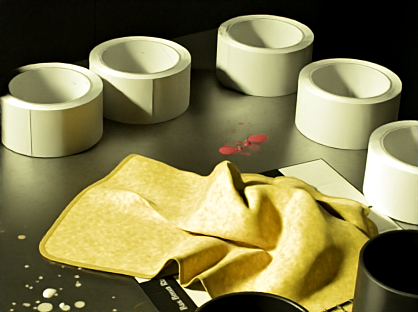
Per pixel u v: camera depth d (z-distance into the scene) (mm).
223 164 956
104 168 1039
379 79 1128
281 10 2757
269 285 869
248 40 1238
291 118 1138
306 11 2806
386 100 1072
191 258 890
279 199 932
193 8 2599
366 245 764
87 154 1060
